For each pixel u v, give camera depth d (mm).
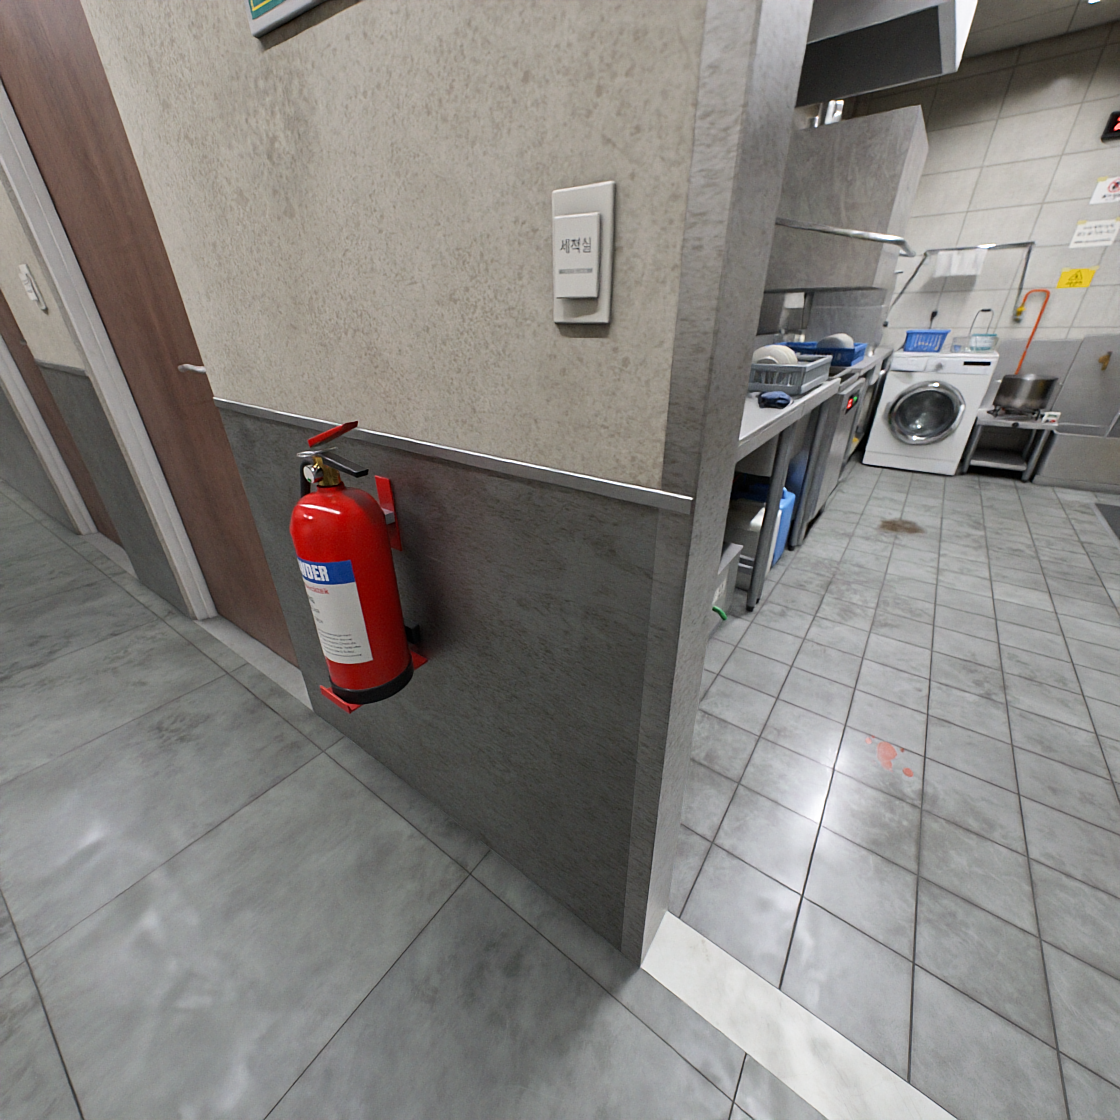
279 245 795
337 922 1039
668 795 792
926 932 1026
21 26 1169
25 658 1830
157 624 2018
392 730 1260
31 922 1054
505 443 668
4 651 1869
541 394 603
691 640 666
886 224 1994
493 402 654
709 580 663
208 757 1420
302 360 879
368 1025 894
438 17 509
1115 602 2158
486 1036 879
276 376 950
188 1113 808
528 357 595
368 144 618
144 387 1592
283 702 1613
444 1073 839
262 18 633
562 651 758
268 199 769
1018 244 3267
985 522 2954
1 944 1021
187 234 944
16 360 2414
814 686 1675
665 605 609
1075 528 2869
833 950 995
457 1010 910
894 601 2162
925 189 3692
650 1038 876
